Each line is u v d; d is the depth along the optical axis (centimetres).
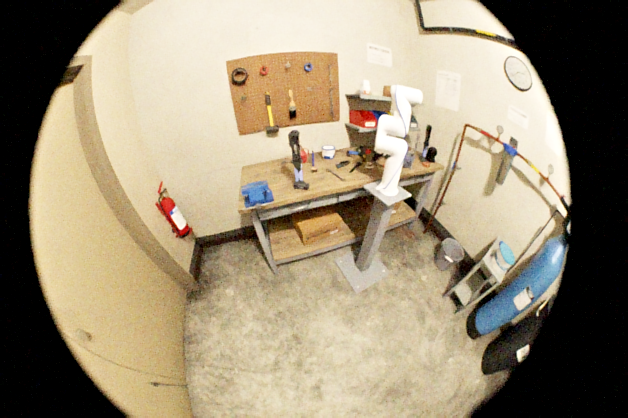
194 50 66.3
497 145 60.6
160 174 113.7
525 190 39.1
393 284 125.5
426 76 105.2
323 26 76.4
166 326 79.7
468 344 54.1
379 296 119.6
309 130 131.4
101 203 51.6
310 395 63.0
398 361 71.9
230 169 133.6
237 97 98.7
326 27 77.3
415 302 106.8
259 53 83.6
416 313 98.8
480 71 43.4
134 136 76.9
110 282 45.6
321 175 109.3
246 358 87.0
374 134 147.5
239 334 103.0
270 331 106.0
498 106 44.4
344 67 102.2
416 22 66.8
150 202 97.0
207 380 65.9
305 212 151.9
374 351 83.9
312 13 67.3
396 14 64.2
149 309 71.1
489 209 82.0
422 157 118.7
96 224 45.3
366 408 46.7
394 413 35.0
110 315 34.1
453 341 65.0
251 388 66.8
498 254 51.7
